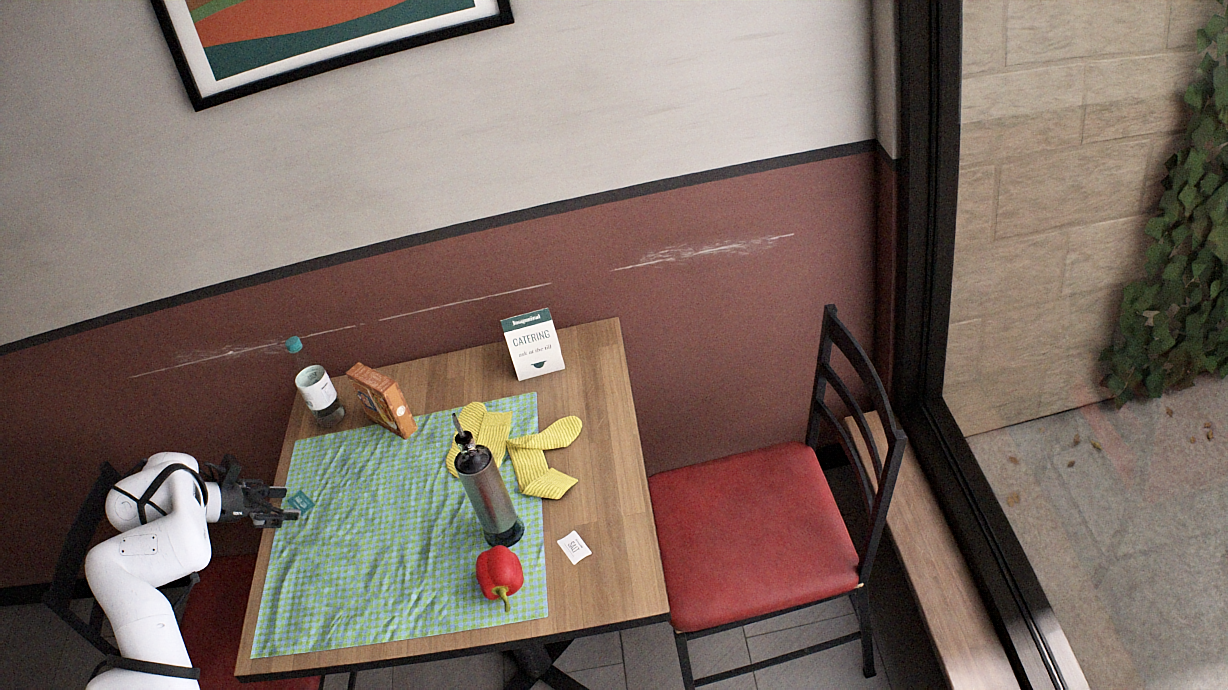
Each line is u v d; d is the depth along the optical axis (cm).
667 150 173.3
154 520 102.2
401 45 150.3
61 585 144.3
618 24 155.5
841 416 227.7
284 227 172.8
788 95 168.5
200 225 169.5
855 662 192.6
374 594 139.9
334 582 143.1
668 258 189.8
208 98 150.3
